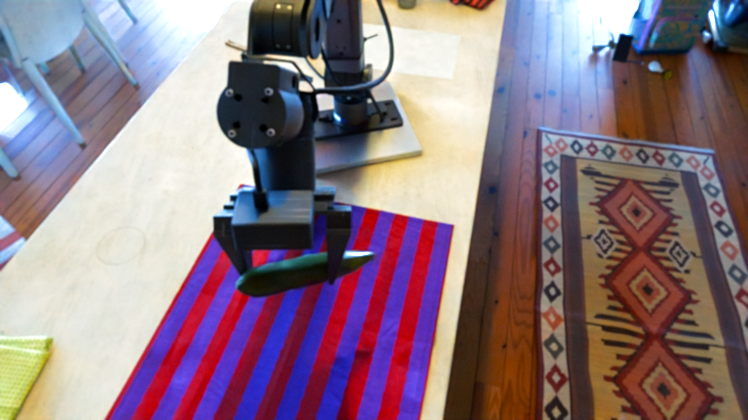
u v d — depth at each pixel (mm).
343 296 748
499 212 2036
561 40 2862
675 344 1670
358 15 759
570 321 1721
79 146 2255
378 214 851
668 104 2498
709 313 1747
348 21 759
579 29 2940
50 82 2555
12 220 1980
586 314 1737
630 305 1763
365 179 904
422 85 1085
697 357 1641
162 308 733
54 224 830
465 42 1195
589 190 2112
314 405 645
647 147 2288
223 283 760
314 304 739
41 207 2025
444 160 938
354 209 857
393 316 728
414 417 637
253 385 661
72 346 694
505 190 2114
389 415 638
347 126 949
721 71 2685
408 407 645
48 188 2092
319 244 809
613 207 2052
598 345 1665
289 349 694
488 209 2045
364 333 710
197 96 1052
